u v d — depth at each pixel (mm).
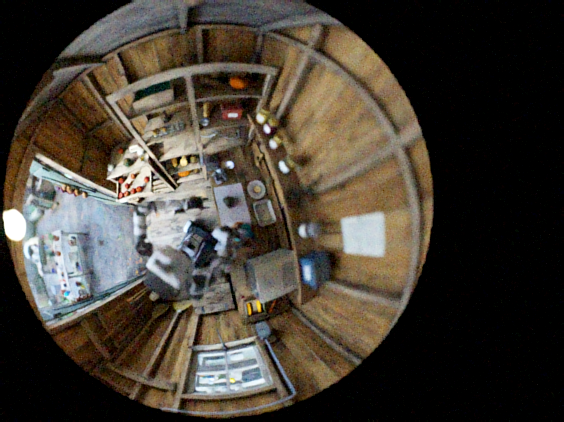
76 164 729
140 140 913
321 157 548
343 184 436
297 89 476
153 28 210
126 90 440
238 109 936
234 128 1418
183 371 345
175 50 496
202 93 726
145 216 792
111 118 862
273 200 1140
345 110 281
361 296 222
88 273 1536
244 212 1196
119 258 1836
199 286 619
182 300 1714
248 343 674
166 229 1993
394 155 122
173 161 1630
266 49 488
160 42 380
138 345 588
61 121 400
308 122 549
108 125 942
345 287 351
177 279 644
